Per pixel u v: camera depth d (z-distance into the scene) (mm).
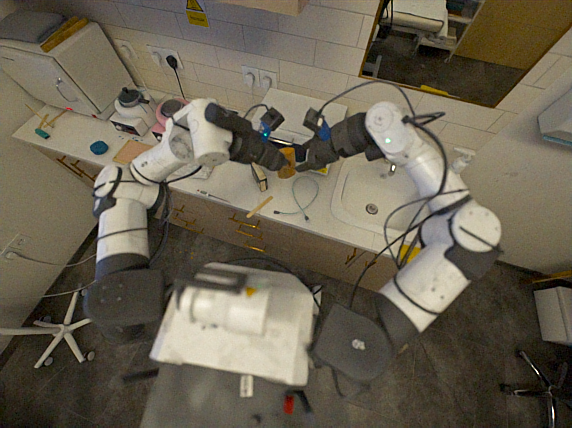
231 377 339
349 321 370
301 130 908
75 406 1376
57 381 1429
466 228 369
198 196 1042
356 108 1024
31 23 955
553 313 1539
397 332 359
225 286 283
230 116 425
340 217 980
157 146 480
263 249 1580
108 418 1355
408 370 1487
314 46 856
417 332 368
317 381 1456
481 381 1463
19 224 1339
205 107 438
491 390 1442
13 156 1224
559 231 1277
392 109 420
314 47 859
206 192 1016
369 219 1129
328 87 980
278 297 397
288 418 1372
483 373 1483
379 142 450
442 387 1448
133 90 1128
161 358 348
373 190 1195
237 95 1176
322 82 969
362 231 960
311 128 525
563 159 921
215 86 1171
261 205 1004
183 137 499
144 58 1157
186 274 295
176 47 1044
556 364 1464
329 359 352
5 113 1143
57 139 1156
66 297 1649
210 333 367
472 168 1108
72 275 1717
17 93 1164
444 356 1524
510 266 1755
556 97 750
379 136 447
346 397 360
